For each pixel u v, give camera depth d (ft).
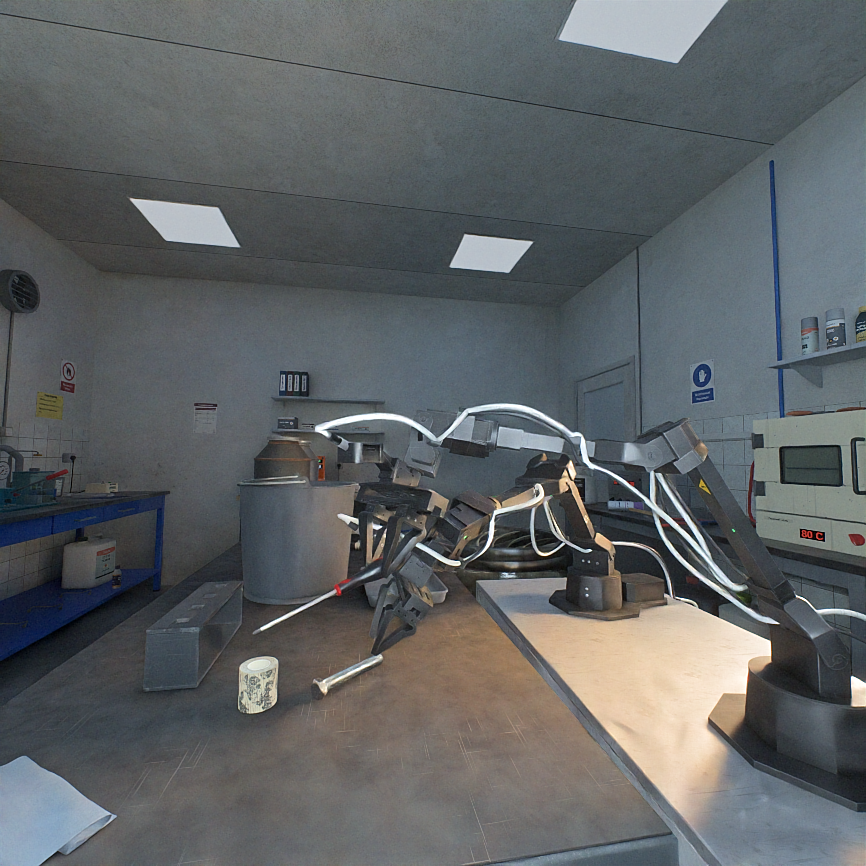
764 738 1.729
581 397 14.415
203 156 8.281
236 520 13.700
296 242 11.534
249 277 13.795
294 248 11.863
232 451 13.804
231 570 4.101
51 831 1.205
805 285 7.216
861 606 4.338
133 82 6.662
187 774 1.453
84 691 1.960
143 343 13.523
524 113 7.178
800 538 5.361
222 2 5.479
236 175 8.827
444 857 1.159
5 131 7.695
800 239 7.314
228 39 5.962
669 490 2.044
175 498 13.418
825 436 5.100
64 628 9.816
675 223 10.247
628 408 11.890
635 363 11.620
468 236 11.037
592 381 13.758
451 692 1.984
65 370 11.943
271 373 14.170
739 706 1.970
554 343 16.082
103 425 13.178
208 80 6.613
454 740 1.644
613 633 2.868
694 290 9.618
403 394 14.926
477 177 8.812
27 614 8.898
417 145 7.933
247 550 3.245
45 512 7.827
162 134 7.728
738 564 8.352
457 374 15.324
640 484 8.835
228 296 14.072
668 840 1.234
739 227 8.504
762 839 1.307
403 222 10.509
